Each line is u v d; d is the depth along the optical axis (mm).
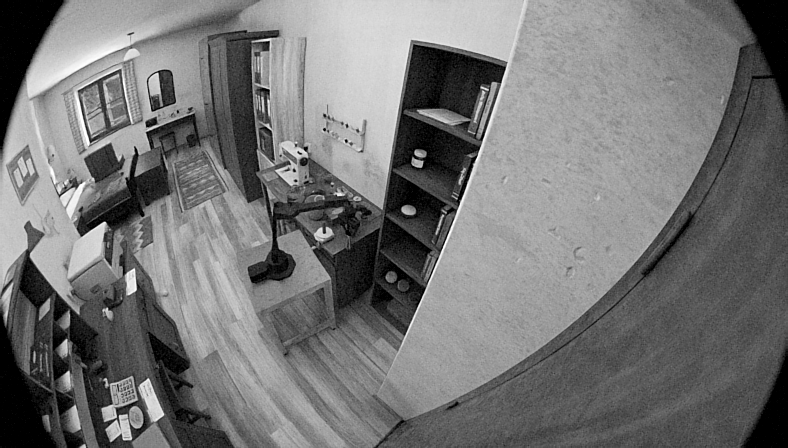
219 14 1959
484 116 770
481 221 370
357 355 1691
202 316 1578
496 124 286
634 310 165
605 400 123
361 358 1679
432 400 837
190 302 1626
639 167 179
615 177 206
